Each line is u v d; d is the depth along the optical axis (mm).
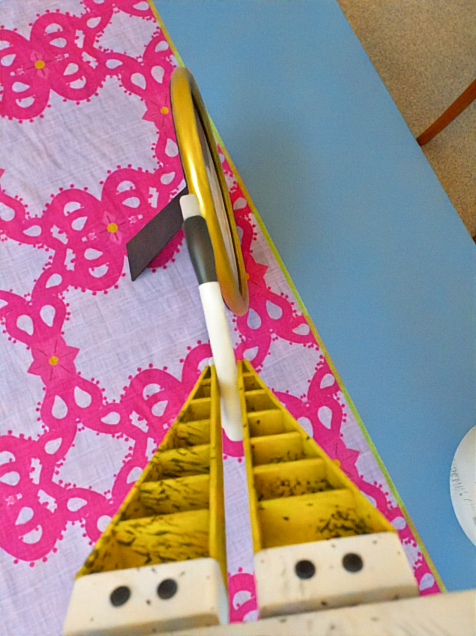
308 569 99
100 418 464
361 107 553
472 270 523
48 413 461
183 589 100
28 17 543
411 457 479
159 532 119
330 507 118
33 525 441
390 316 506
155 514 133
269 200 522
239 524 454
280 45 561
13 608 427
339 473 123
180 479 130
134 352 478
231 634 84
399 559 100
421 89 1610
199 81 544
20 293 482
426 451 481
